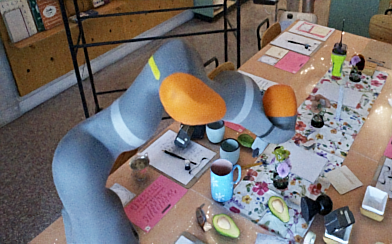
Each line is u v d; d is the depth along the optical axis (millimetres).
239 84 1116
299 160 1774
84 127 1162
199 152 1808
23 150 3037
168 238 1437
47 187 2734
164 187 1636
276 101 1243
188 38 4679
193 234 1453
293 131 1262
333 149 1848
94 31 3796
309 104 2144
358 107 2130
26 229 2450
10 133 3199
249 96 1137
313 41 2766
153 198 1587
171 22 4832
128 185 1644
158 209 1542
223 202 1576
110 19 3928
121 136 1068
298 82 2331
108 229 1254
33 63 3330
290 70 2441
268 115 1257
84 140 1133
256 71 2426
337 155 1814
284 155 1592
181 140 1805
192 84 982
